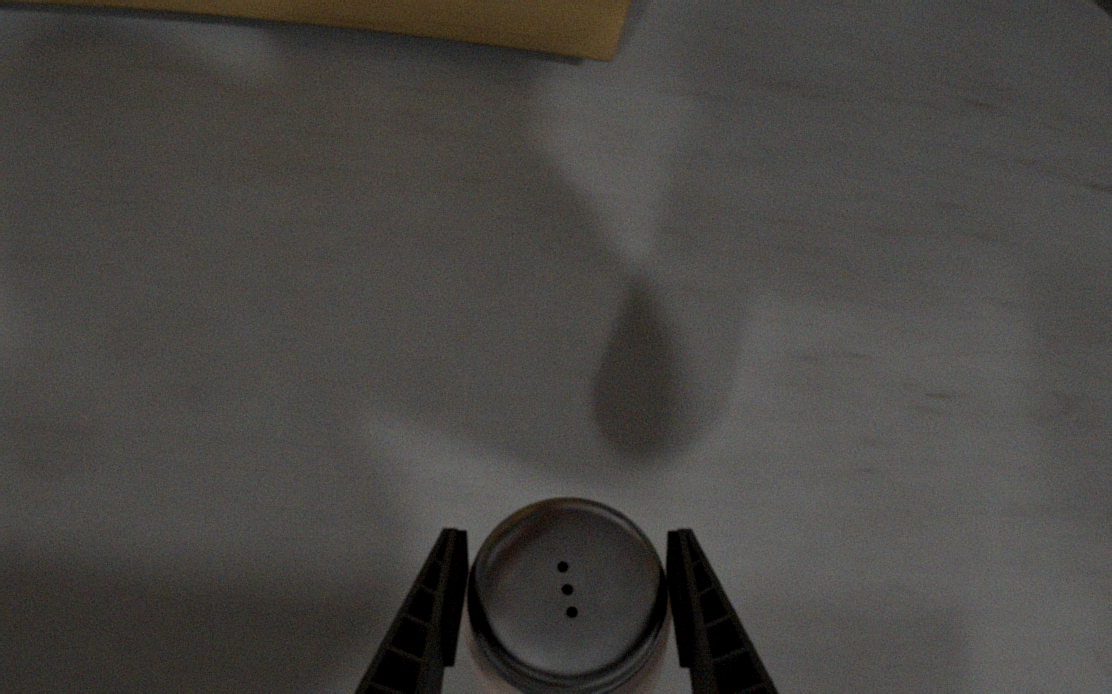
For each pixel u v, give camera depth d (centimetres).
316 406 42.1
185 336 42.7
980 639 42.1
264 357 42.9
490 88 55.9
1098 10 80.4
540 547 18.6
